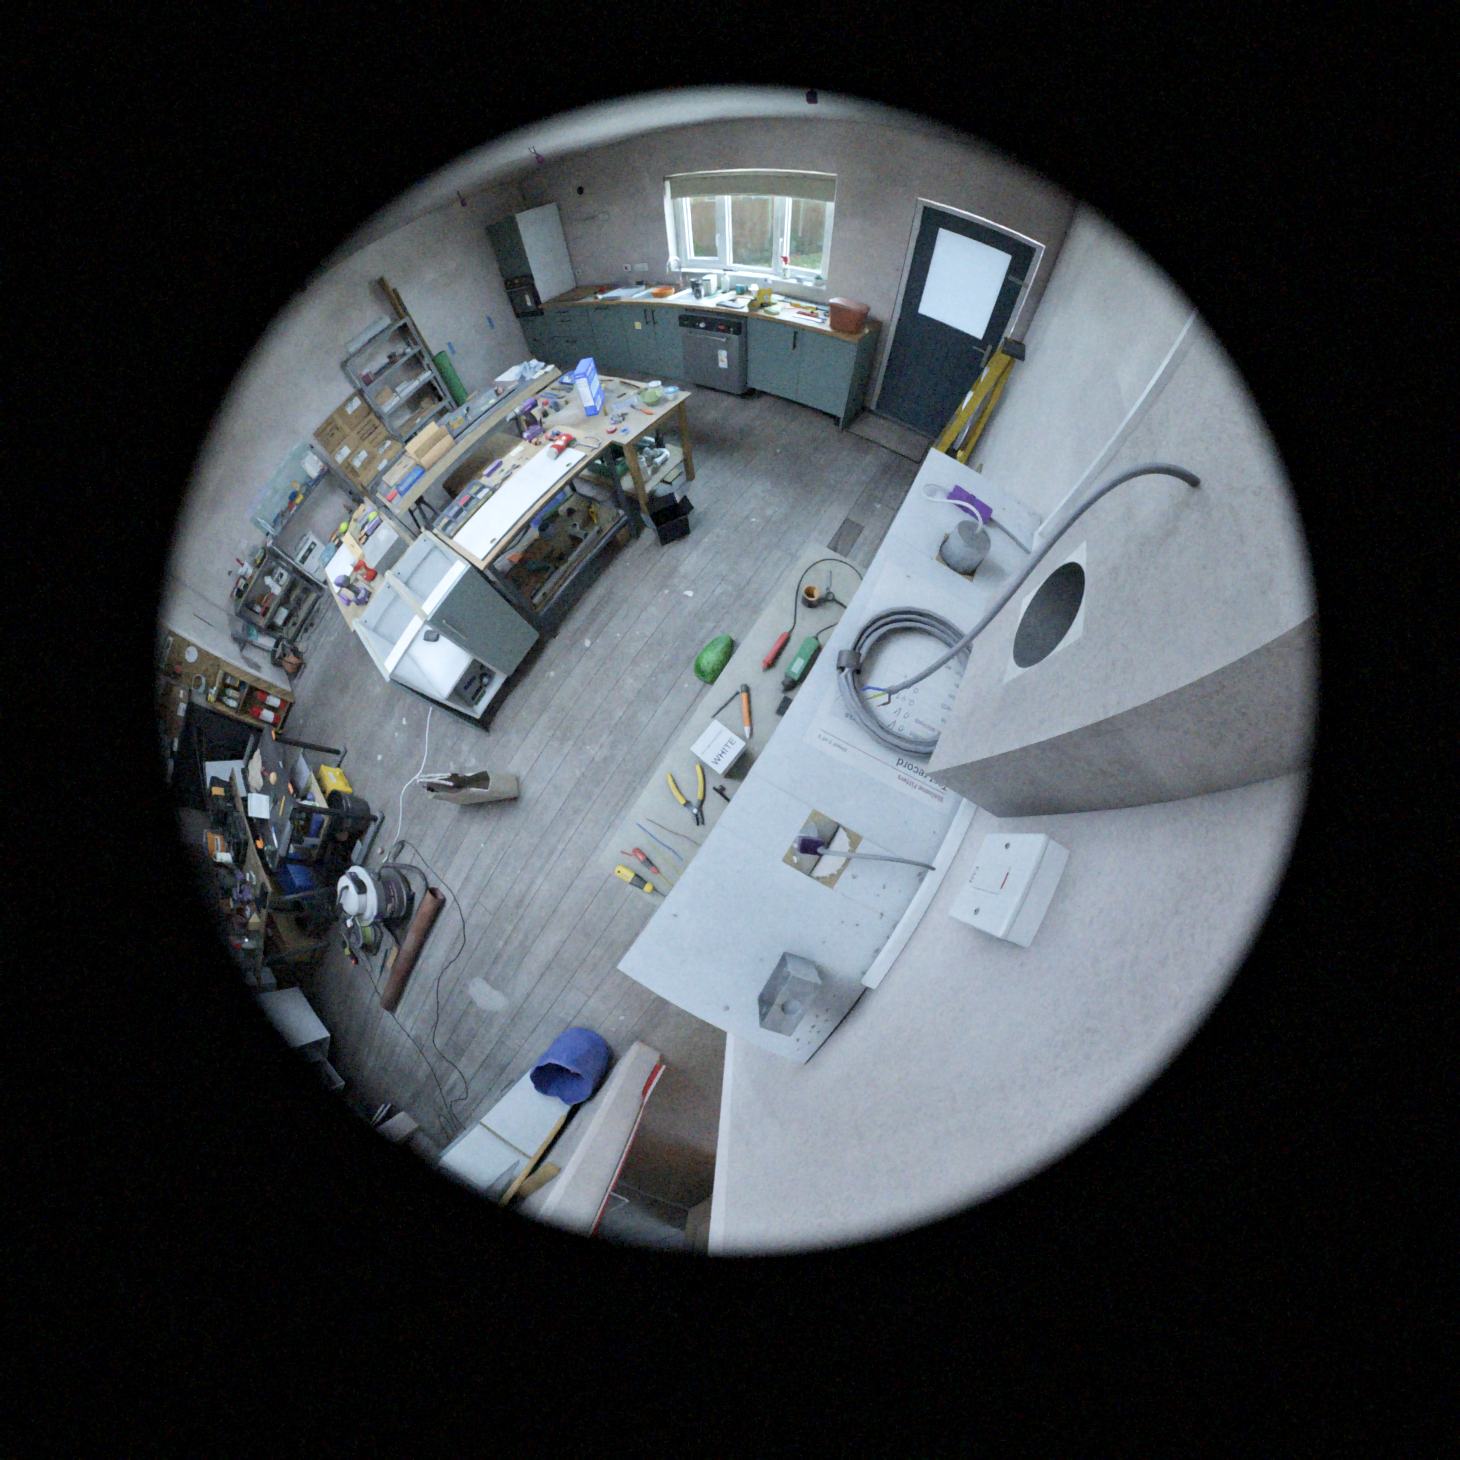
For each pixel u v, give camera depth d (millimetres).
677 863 947
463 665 1626
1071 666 189
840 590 1216
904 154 694
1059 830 236
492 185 1073
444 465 1806
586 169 1252
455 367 2723
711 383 2850
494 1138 548
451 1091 1042
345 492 2198
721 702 1096
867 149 756
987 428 1998
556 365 3495
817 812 420
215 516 962
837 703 463
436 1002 1345
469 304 2259
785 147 915
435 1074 1082
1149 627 121
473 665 1947
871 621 477
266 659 1861
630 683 2077
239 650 1462
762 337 2301
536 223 1729
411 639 1234
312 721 1985
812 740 449
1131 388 273
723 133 862
